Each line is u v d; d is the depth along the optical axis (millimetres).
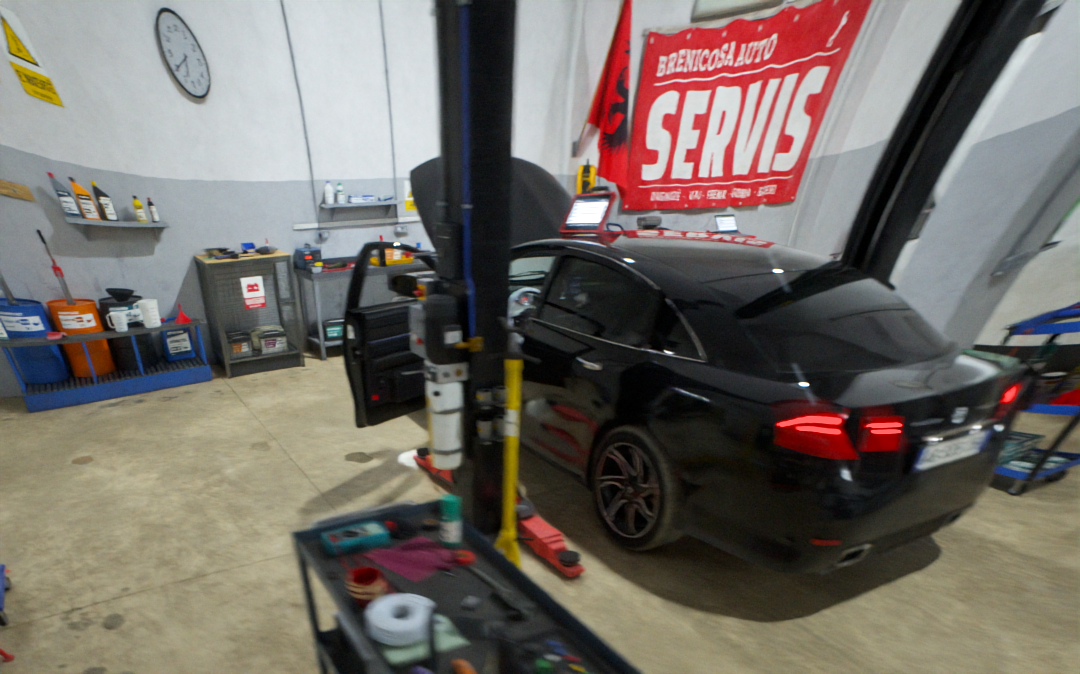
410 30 6295
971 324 4802
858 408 2667
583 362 3567
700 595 3434
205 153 5993
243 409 5778
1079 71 4233
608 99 6982
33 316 5747
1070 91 4246
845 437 2662
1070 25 4269
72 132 5645
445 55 2702
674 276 3199
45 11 5449
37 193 5703
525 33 6745
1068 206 4562
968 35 4025
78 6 5487
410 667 1572
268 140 6146
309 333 7238
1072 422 4099
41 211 5750
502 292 3153
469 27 2537
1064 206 4543
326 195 6495
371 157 6595
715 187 8596
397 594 1712
